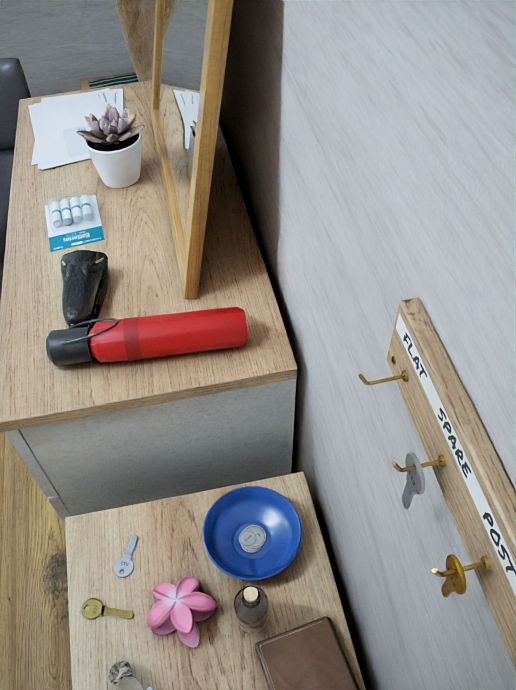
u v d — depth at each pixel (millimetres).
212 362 769
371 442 547
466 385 337
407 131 354
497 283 285
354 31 406
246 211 950
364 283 488
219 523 790
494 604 312
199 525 804
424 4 302
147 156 1050
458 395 334
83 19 2157
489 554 309
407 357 382
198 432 833
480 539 318
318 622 705
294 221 704
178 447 852
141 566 771
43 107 1159
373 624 654
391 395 470
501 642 342
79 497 904
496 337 295
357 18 396
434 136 321
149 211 956
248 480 971
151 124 1115
